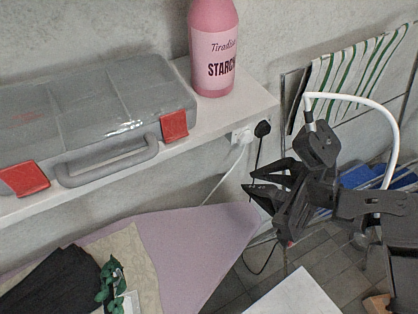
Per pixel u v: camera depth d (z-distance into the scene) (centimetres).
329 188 36.0
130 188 83.3
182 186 96.7
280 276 161.1
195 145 47.8
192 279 76.1
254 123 85.0
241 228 84.9
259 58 73.4
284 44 74.6
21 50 46.1
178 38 58.0
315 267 164.2
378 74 96.6
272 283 158.8
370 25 87.9
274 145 109.7
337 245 172.2
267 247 171.3
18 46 45.6
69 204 75.2
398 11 90.4
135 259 79.3
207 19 42.2
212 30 42.9
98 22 48.6
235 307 151.5
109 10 48.2
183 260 79.1
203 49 45.4
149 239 82.9
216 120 49.2
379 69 93.8
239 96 53.1
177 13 54.4
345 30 83.4
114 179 43.6
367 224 37.3
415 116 167.4
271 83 82.8
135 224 85.6
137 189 85.2
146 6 50.7
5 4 41.9
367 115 135.4
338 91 89.3
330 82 82.3
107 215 86.7
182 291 74.3
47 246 82.5
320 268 163.9
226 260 79.1
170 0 52.1
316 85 82.7
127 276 76.5
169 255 80.0
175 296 73.6
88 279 73.2
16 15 43.0
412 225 30.9
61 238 83.2
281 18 68.1
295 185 40.4
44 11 44.1
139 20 51.7
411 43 108.5
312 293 74.1
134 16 50.8
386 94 129.6
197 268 77.8
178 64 59.3
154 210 98.2
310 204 40.0
